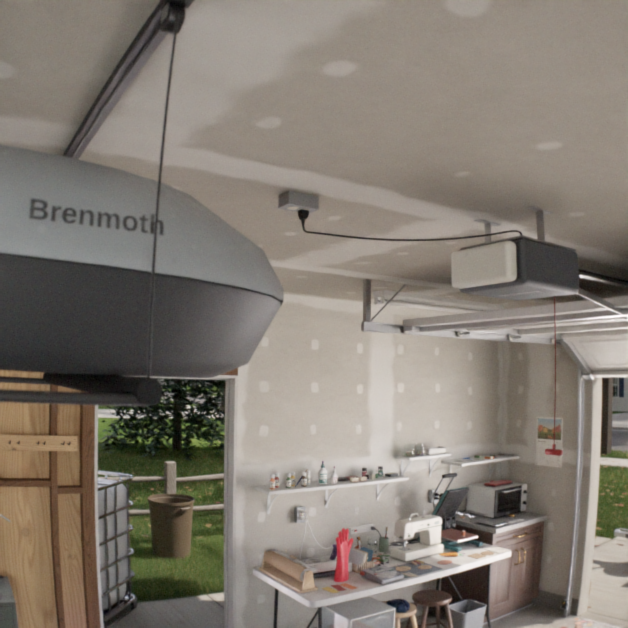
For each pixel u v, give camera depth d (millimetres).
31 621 3174
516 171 1614
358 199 1950
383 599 4545
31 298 757
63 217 764
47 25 894
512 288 1952
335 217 2182
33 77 1078
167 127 1371
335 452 4401
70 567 3365
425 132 1382
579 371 4675
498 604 4501
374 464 4588
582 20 854
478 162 1563
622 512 8120
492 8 856
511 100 1181
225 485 4012
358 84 1153
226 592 3923
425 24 921
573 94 1123
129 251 835
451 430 5064
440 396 5018
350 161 1599
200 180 1775
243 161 1611
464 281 1998
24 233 737
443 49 999
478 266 1948
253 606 3929
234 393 4007
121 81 1084
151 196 931
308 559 4125
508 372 5430
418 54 1023
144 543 6635
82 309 806
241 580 3900
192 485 10441
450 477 5018
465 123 1316
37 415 3363
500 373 5462
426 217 2144
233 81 1145
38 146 1456
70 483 3432
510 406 5374
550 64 1014
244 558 3929
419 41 977
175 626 4374
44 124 1316
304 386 4300
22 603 3162
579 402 4651
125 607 4668
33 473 3313
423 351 4947
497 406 5411
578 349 4492
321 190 1863
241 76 1124
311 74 1115
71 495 3427
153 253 784
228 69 1094
